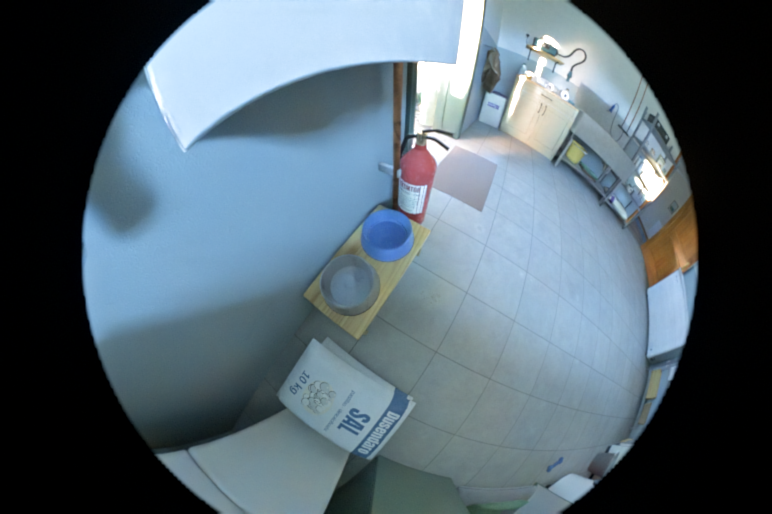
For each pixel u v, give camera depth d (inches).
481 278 30.67
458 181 42.61
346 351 25.21
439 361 24.34
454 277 30.89
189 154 4.41
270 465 5.92
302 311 25.58
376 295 21.37
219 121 2.12
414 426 19.12
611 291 26.04
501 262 32.11
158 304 4.52
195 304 8.21
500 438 15.73
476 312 27.81
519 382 20.93
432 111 54.15
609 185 42.00
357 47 3.47
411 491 8.37
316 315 27.81
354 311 19.84
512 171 47.47
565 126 38.22
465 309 28.15
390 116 19.24
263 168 10.13
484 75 40.27
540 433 13.72
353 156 18.50
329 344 23.43
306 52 2.49
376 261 24.25
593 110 23.81
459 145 52.82
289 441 11.69
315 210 18.11
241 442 6.34
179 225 5.62
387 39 3.85
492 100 55.24
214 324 10.57
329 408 15.09
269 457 6.99
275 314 19.51
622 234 38.18
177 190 4.66
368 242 22.68
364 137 18.00
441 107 46.61
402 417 15.59
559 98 30.20
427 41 5.22
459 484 10.97
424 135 19.82
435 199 39.58
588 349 20.38
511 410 18.44
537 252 33.12
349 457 15.68
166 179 3.59
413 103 20.23
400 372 23.71
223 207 8.57
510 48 30.17
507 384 21.16
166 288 5.29
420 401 21.30
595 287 27.61
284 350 24.59
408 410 16.41
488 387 21.43
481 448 15.33
